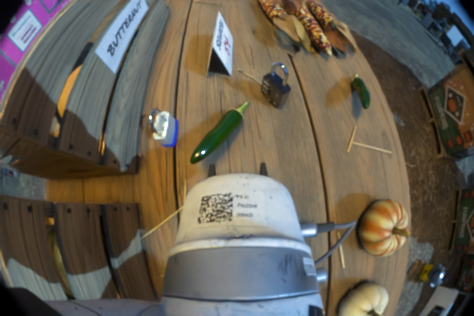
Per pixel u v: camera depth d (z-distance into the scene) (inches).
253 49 10.92
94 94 5.28
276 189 3.91
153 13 9.30
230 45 10.52
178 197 8.77
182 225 3.37
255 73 10.38
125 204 7.37
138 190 8.82
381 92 10.21
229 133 8.20
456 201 37.83
